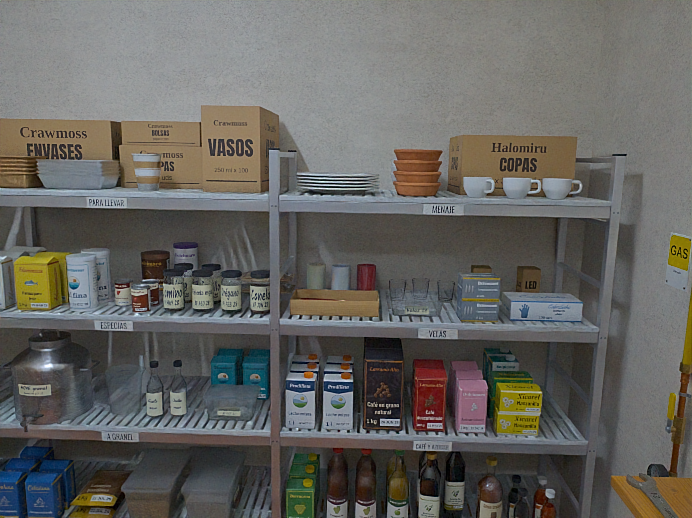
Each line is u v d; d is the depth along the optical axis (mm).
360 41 1997
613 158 1625
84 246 2155
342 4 1977
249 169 1718
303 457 2043
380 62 2007
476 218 2094
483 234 2104
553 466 2104
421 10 1973
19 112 2074
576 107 2015
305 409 1793
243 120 1694
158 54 2024
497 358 2006
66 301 1857
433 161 1677
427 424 1794
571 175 1781
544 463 2222
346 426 1800
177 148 1854
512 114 2026
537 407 1768
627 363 1730
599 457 1917
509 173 1782
